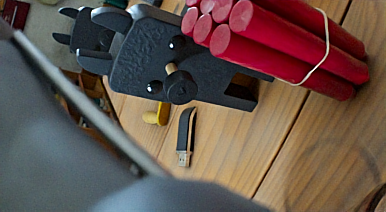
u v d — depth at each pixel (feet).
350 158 0.577
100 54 0.628
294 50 0.424
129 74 0.642
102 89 9.832
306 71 0.476
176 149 1.049
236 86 0.830
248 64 0.428
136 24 0.580
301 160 0.676
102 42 1.091
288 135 0.722
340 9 0.650
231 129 0.889
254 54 0.417
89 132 7.486
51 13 9.729
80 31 1.120
